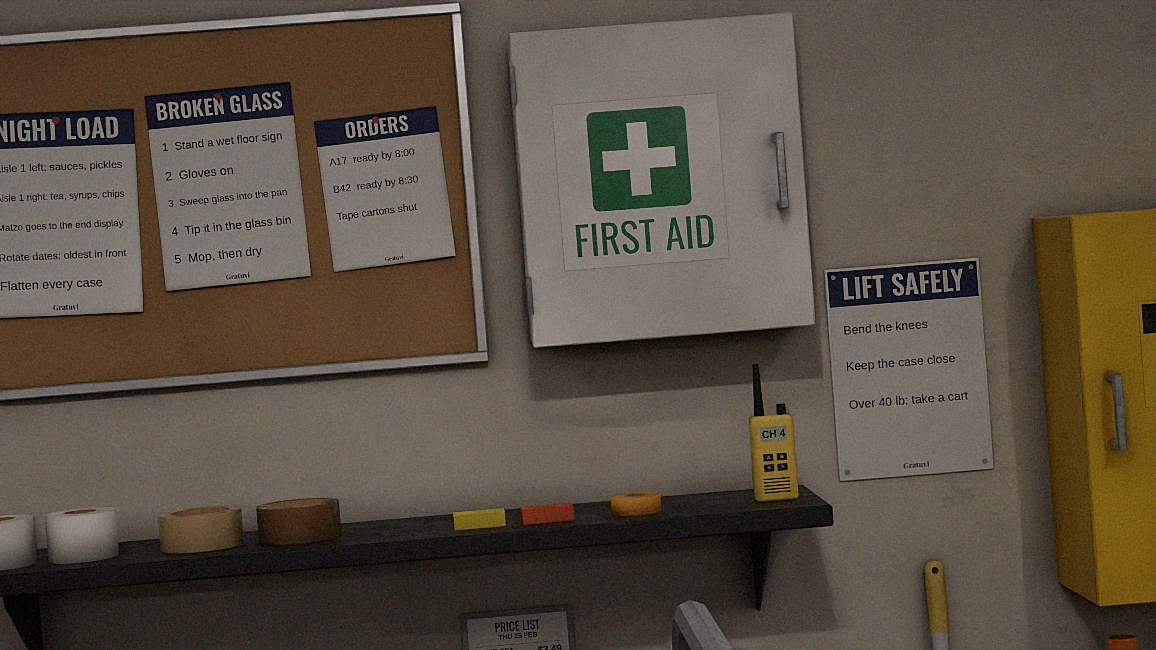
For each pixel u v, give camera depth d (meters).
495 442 3.178
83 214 3.123
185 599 3.164
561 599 3.189
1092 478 3.002
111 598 3.159
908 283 3.195
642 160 3.019
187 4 3.137
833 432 3.200
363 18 3.129
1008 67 3.195
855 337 3.194
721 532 2.943
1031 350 3.210
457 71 3.137
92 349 3.130
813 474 3.201
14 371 3.126
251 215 3.134
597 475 3.186
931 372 3.200
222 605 3.166
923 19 3.187
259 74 3.129
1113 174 3.208
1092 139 3.205
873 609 3.211
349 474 3.169
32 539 2.978
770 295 3.034
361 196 3.141
